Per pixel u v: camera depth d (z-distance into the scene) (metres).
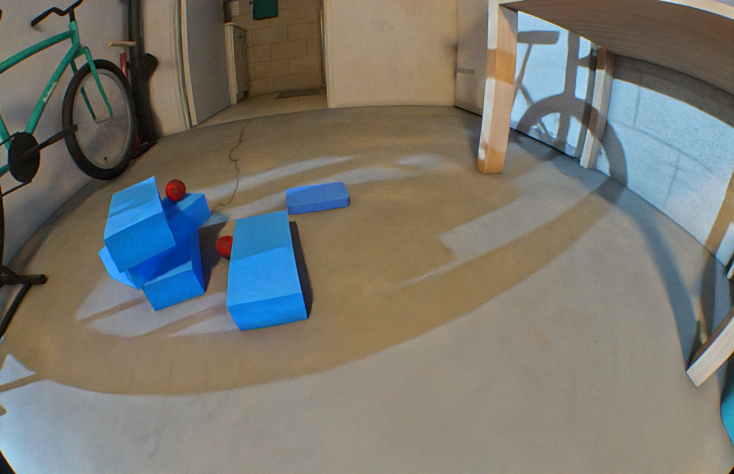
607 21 0.297
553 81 0.824
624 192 0.607
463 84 1.475
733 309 0.094
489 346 0.260
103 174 0.675
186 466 0.129
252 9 2.229
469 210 0.510
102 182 0.746
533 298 0.313
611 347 0.222
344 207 0.523
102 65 0.569
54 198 0.545
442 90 1.625
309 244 0.424
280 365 0.245
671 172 0.455
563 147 0.859
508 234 0.440
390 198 0.553
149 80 1.131
